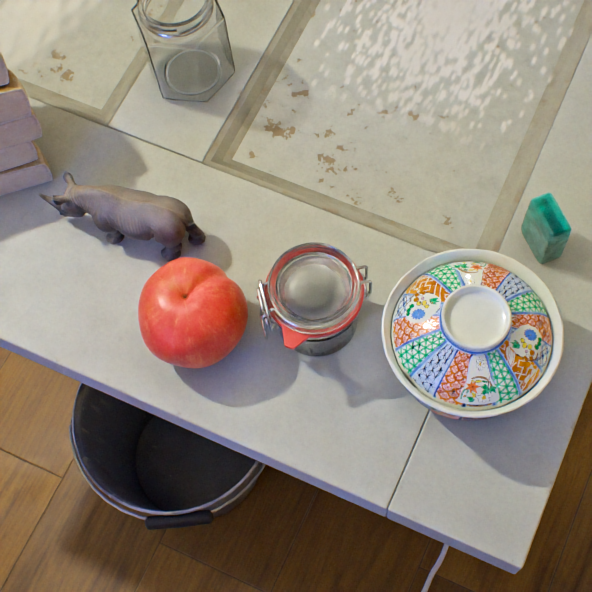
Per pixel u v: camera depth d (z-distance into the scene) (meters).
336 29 0.923
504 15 0.920
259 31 0.912
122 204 0.786
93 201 0.788
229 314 0.734
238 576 1.508
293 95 0.897
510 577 1.491
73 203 0.801
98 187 0.788
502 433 0.758
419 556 1.509
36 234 0.840
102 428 1.452
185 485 1.561
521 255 0.814
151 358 0.793
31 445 1.601
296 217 0.836
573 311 0.794
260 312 0.782
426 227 0.840
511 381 0.692
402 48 0.910
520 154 0.862
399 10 0.927
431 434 0.759
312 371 0.783
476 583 1.490
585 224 0.823
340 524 1.532
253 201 0.844
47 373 1.647
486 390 0.691
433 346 0.697
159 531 1.539
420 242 0.824
